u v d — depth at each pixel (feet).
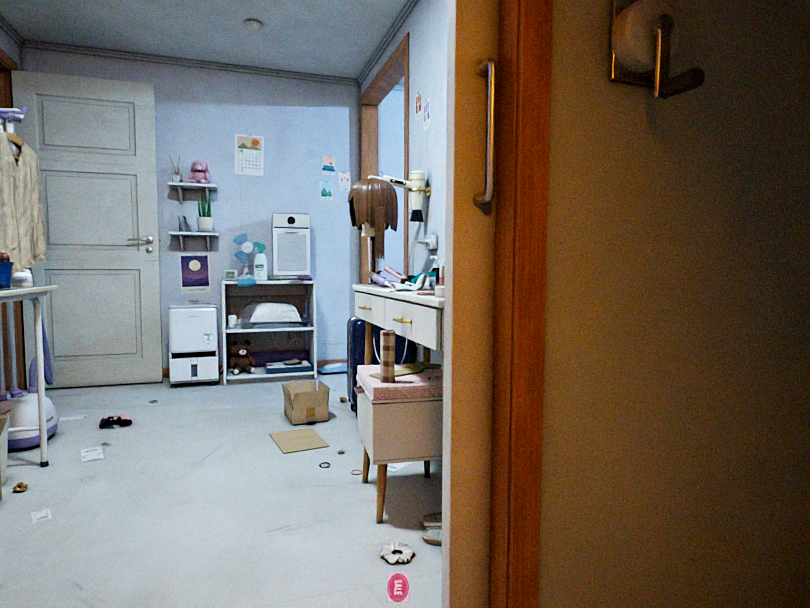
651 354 2.839
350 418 9.207
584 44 2.572
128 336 11.648
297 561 4.742
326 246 13.523
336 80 13.259
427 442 5.460
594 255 2.678
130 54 11.751
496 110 2.504
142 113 11.413
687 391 2.937
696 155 2.838
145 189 11.537
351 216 8.071
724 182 2.913
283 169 13.051
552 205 2.580
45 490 6.210
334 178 13.463
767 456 3.172
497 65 2.637
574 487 2.742
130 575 4.516
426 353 8.082
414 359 9.745
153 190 11.588
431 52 8.623
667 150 2.775
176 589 4.324
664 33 2.463
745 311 3.031
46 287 6.691
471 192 2.642
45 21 10.274
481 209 2.666
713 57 2.827
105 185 11.298
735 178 2.936
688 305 2.895
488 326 2.726
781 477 3.223
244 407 9.890
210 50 11.622
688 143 2.815
